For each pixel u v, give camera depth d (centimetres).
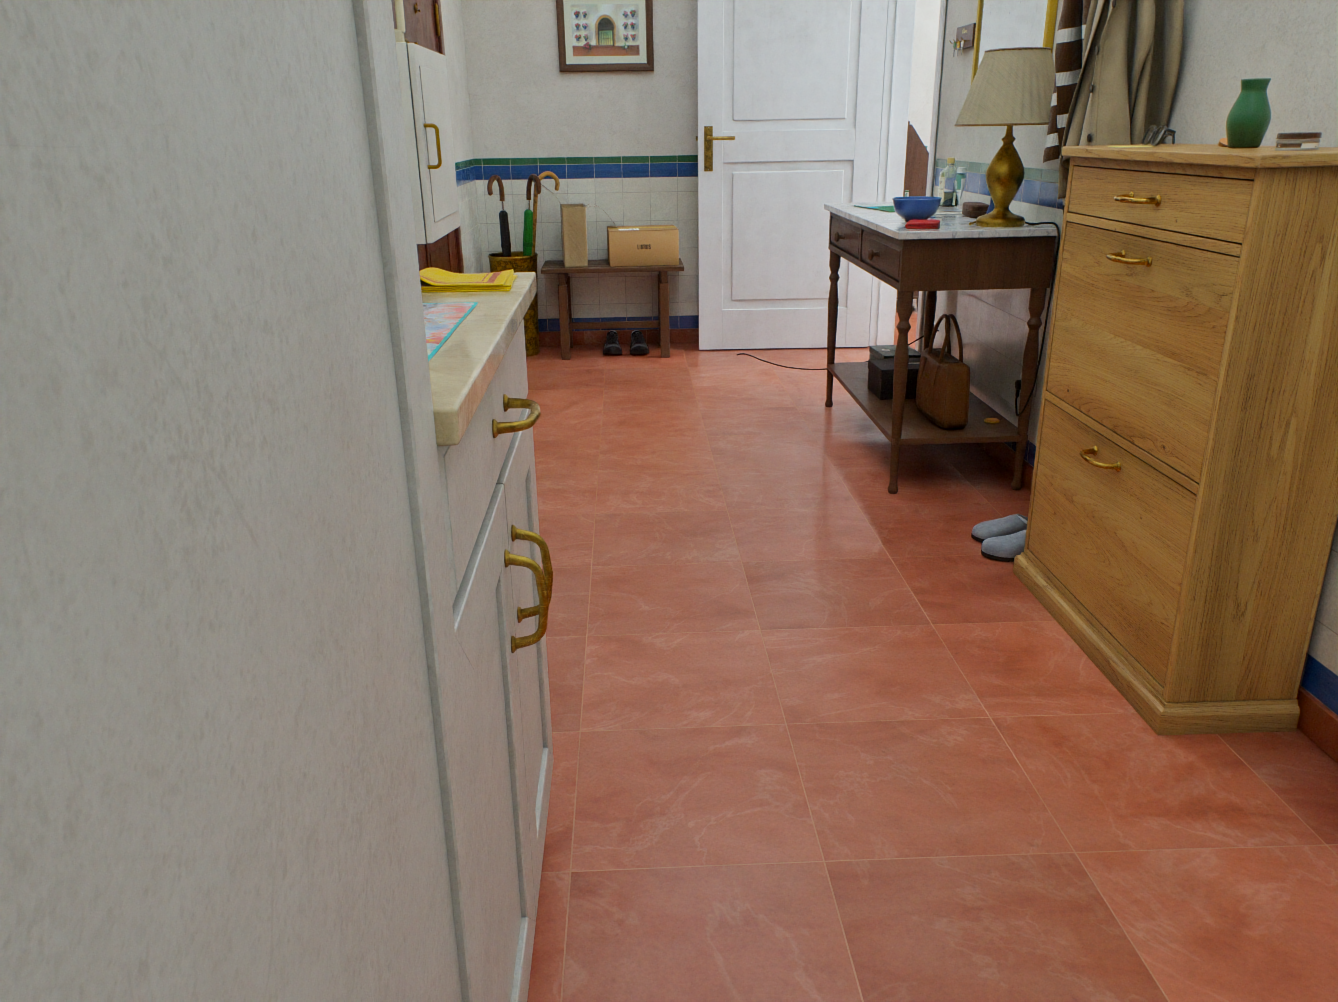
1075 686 213.4
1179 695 195.3
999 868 162.0
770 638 235.0
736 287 524.6
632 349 525.8
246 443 41.4
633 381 474.0
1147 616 202.0
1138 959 144.6
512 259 508.9
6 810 25.3
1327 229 166.1
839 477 341.0
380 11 63.8
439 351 96.7
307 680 48.2
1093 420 222.6
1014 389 338.2
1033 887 158.0
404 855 66.8
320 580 50.6
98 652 29.7
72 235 29.1
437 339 101.6
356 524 57.4
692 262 542.5
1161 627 196.9
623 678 219.0
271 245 45.1
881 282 527.5
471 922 87.2
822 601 252.8
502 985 112.2
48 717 27.2
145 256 33.4
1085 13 255.0
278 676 44.3
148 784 32.5
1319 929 149.7
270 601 43.6
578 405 434.6
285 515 45.8
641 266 506.9
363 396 59.7
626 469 352.5
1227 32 216.7
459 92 480.9
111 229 31.2
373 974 58.6
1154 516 198.2
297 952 46.0
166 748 33.8
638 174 526.2
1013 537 275.2
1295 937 148.3
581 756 192.1
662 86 512.5
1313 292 169.6
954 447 370.3
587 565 275.7
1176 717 195.0
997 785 182.1
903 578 264.8
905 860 164.0
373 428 61.8
